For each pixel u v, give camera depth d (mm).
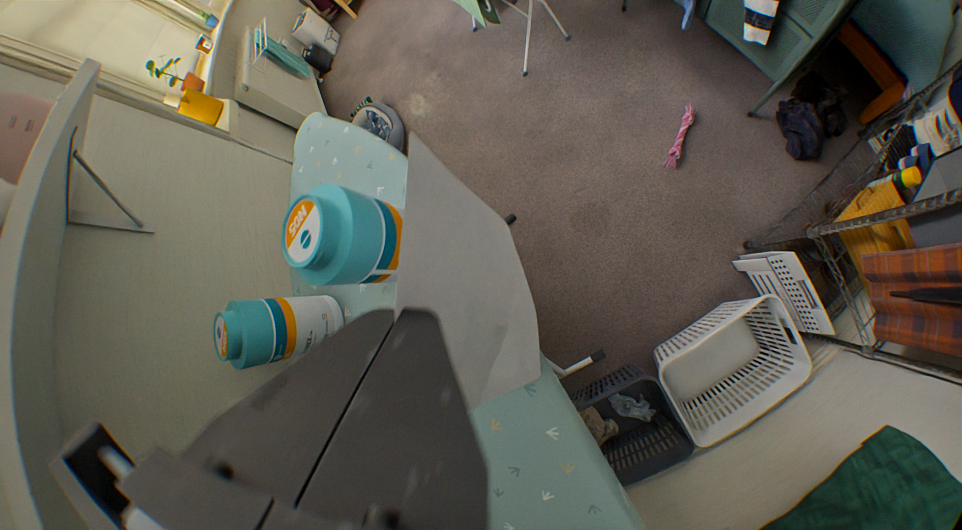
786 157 707
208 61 881
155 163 304
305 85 1532
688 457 608
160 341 220
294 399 54
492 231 199
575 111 1082
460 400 57
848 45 409
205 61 935
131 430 141
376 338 79
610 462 770
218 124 556
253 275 393
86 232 174
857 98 522
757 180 761
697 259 841
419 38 1527
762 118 753
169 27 788
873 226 277
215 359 272
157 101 625
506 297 193
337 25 2014
